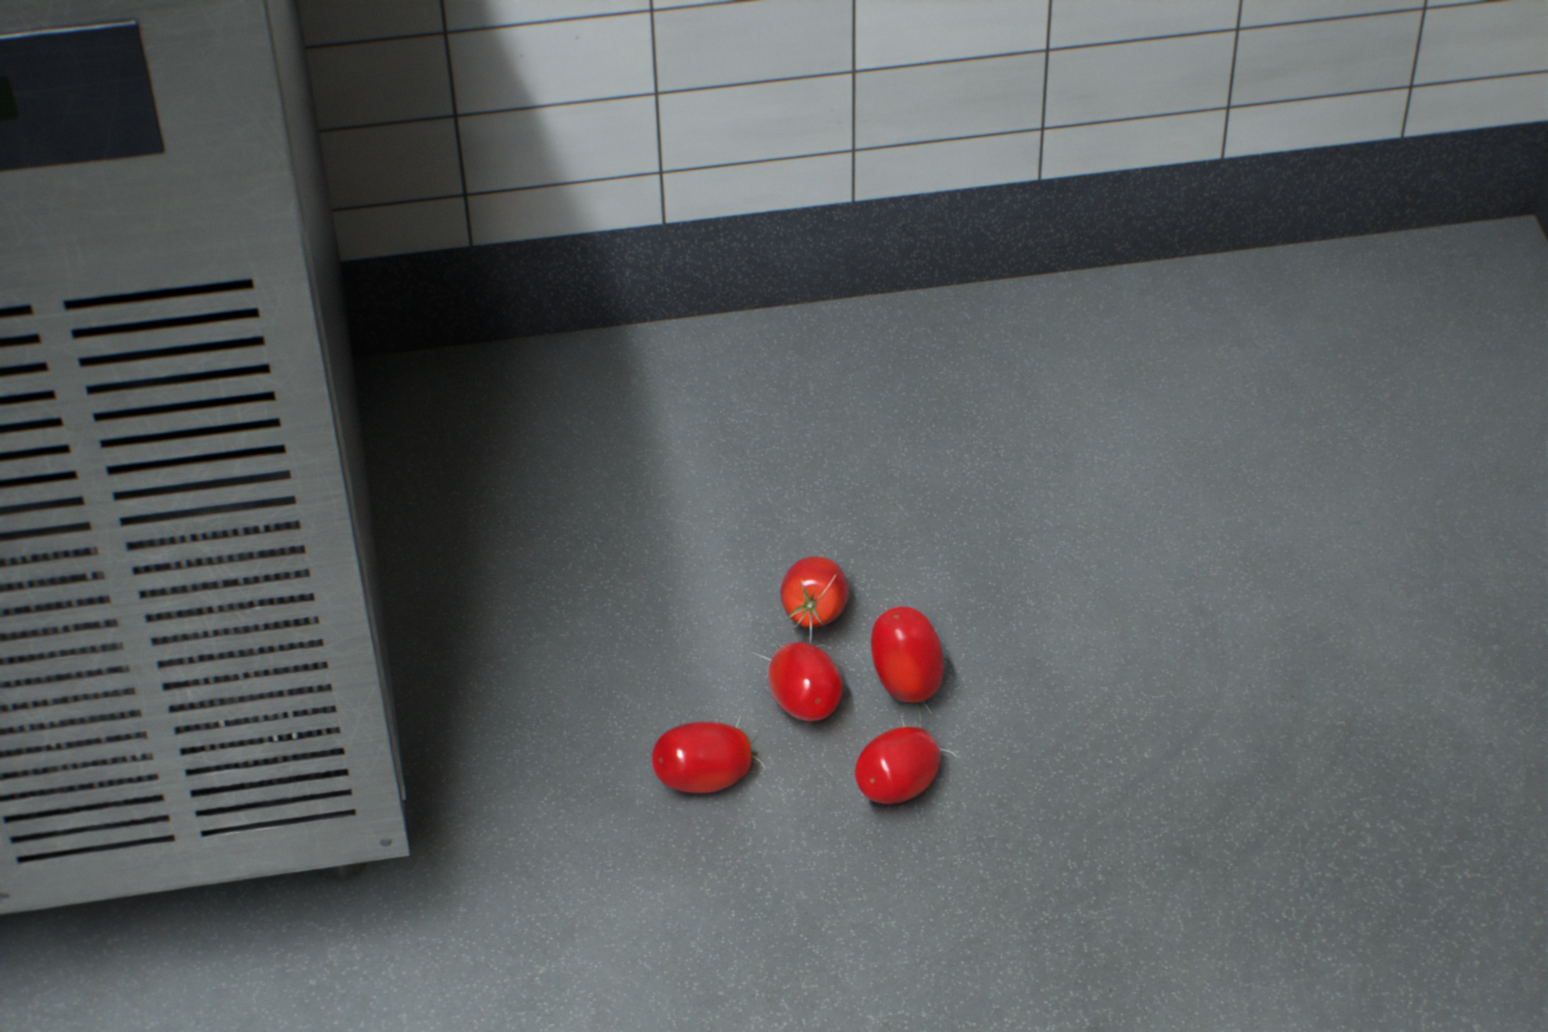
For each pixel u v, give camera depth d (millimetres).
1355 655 2243
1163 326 2467
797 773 2161
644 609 2259
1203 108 2405
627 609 2259
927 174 2400
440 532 2306
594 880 2097
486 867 2103
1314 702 2213
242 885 2089
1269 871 2113
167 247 1570
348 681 1843
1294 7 2347
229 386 1649
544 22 2221
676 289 2439
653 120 2307
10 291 1571
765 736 2183
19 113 1487
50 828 1890
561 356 2432
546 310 2428
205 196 1550
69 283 1575
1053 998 2041
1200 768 2171
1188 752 2180
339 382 1845
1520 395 2423
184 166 1534
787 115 2329
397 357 2427
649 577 2280
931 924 2079
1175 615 2265
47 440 1652
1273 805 2151
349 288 2372
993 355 2441
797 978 2048
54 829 1892
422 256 2362
